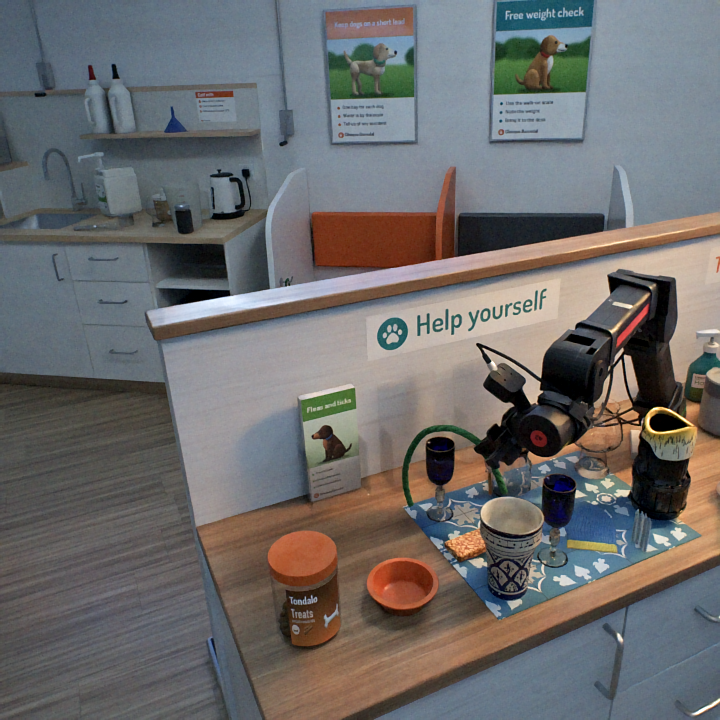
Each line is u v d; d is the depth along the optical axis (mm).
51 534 2580
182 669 1980
